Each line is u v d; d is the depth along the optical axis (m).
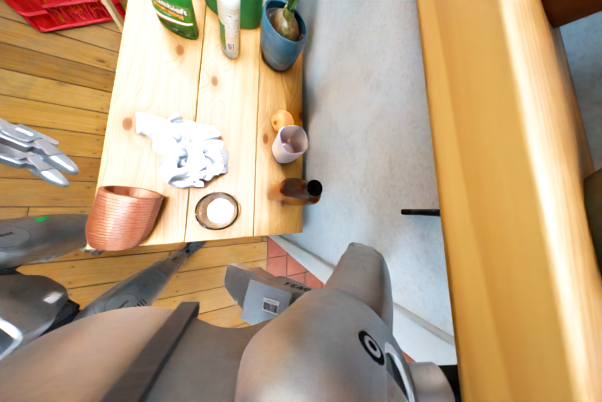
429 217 0.186
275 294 0.099
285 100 0.498
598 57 0.102
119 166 0.313
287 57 0.437
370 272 0.094
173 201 0.344
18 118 0.695
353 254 0.117
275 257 1.120
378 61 0.268
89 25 0.831
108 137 0.311
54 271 0.690
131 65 0.340
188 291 0.884
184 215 0.350
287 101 0.501
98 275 0.744
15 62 0.709
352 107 0.326
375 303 0.076
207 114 0.394
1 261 0.263
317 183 0.269
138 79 0.342
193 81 0.389
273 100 0.480
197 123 0.352
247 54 0.460
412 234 0.203
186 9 0.337
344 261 0.108
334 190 0.371
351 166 0.320
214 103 0.405
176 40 0.383
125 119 0.325
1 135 0.203
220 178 0.391
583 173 0.060
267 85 0.477
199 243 0.906
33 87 0.724
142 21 0.357
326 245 0.392
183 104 0.374
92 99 0.804
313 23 0.536
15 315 0.224
